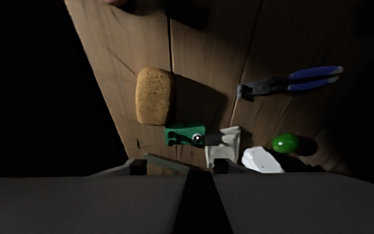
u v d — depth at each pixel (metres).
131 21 0.173
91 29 0.174
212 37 0.194
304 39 0.208
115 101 0.237
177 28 0.183
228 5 0.174
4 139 0.798
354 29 0.207
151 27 0.179
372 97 0.246
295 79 0.235
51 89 0.971
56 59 0.863
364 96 0.257
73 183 0.050
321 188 0.051
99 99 1.054
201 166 0.383
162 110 0.215
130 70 0.209
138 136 0.291
